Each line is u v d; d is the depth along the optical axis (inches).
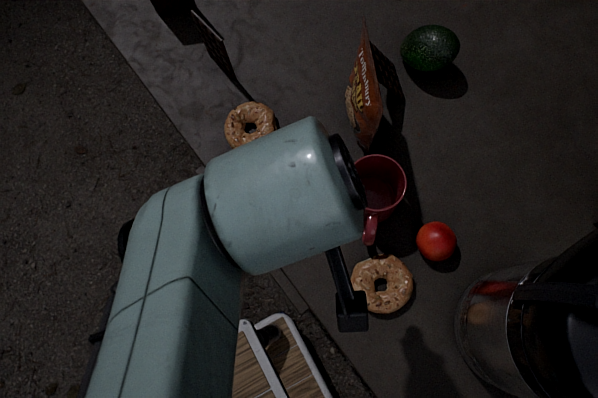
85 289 66.17
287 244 10.45
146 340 8.39
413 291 27.88
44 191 70.07
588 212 28.59
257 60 32.14
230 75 31.51
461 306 26.06
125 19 33.41
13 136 72.53
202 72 32.10
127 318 9.06
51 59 75.62
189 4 32.84
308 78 31.64
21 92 74.37
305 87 31.48
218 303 10.05
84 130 72.26
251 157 10.56
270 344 57.86
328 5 32.97
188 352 8.35
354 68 26.62
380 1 32.87
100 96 73.58
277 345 57.79
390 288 27.37
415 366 26.84
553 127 30.03
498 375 21.62
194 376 8.25
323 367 62.22
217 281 10.38
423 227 27.45
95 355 9.45
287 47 32.29
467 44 31.75
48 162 71.20
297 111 31.08
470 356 24.52
